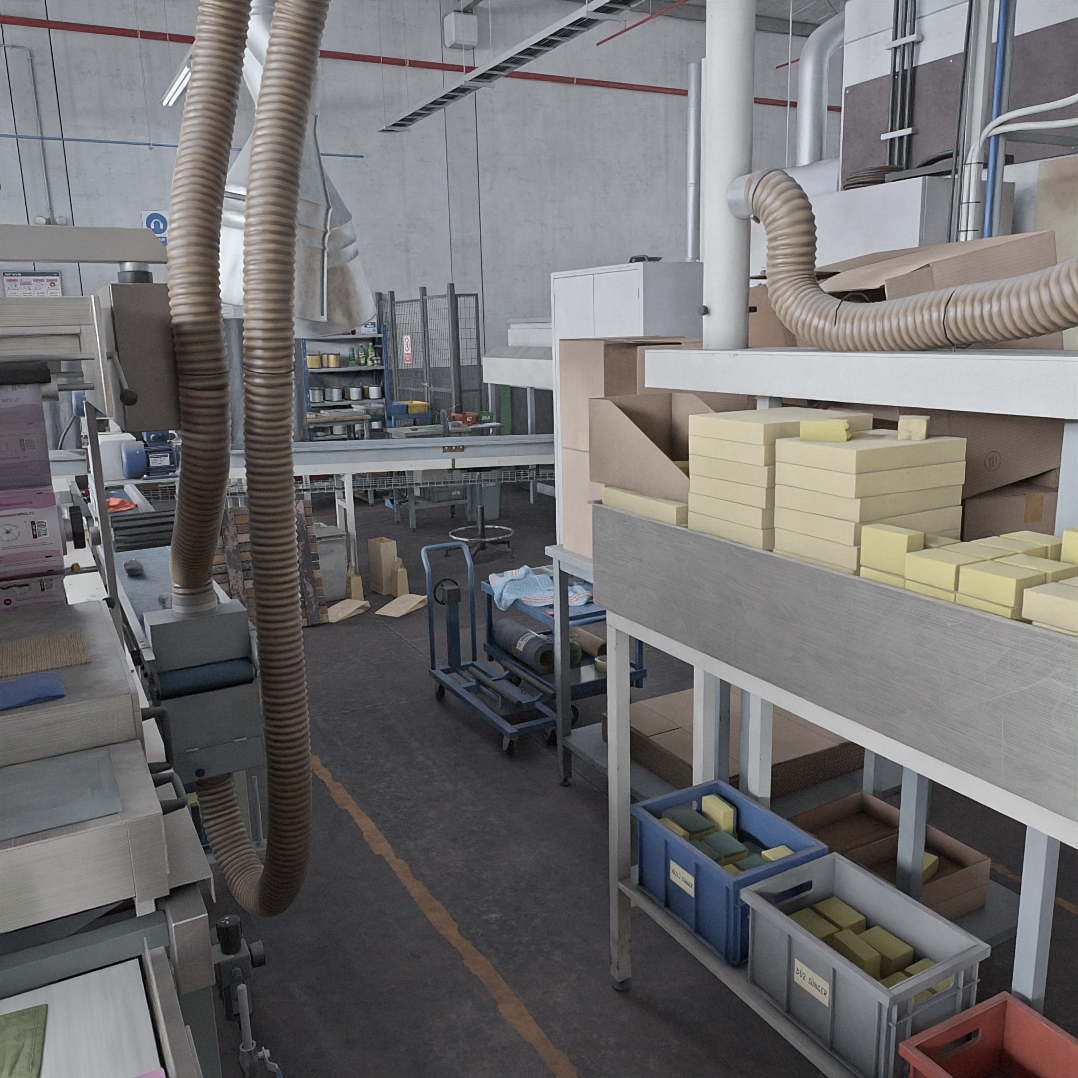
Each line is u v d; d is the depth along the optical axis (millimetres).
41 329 1974
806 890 2118
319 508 9235
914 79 4428
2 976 1333
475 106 11455
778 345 2493
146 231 2055
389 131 9672
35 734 1493
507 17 11425
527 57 7102
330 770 3733
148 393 2009
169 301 1997
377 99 10877
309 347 11014
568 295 5583
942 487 1665
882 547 1519
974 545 1504
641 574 2093
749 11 1946
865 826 2690
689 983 2479
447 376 11884
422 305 10042
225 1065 2244
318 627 5535
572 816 3334
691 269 5044
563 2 11726
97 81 9549
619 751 2309
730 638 1846
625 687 2283
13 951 1396
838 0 12607
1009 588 1317
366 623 5585
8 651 1759
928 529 1661
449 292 9387
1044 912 1709
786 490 1707
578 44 11918
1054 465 2075
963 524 2037
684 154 12932
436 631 5403
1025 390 1401
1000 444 2023
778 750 3077
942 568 1411
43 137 8645
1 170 9302
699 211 6769
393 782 3620
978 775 1380
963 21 4185
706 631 1911
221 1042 2318
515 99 11657
